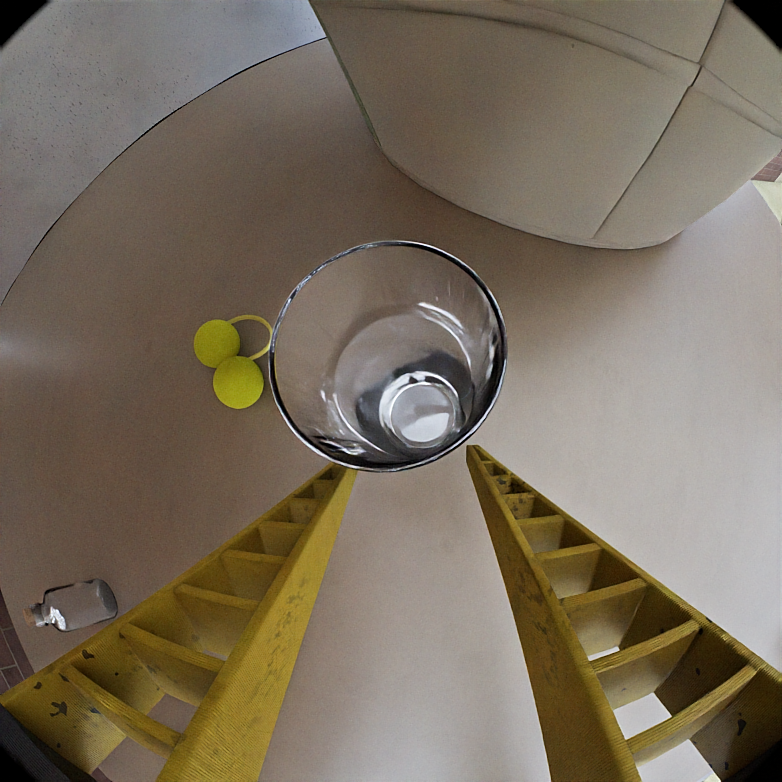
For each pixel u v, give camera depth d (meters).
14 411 0.270
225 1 0.167
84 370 0.235
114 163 0.327
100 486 0.209
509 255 0.185
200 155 0.262
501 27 0.056
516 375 0.173
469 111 0.108
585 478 0.158
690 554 0.134
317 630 0.165
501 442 0.169
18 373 0.281
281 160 0.233
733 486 0.134
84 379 0.233
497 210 0.176
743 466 0.134
